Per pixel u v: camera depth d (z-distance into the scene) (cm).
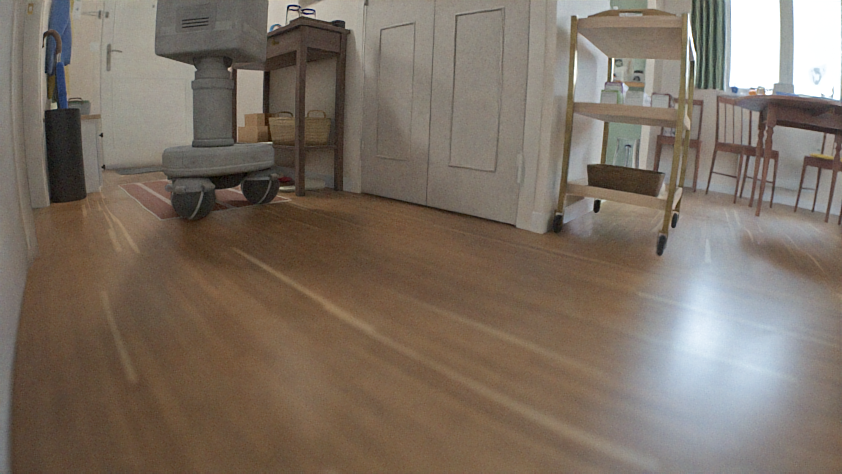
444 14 147.3
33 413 33.0
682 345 60.6
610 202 209.2
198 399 43.8
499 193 145.2
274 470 34.9
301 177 182.2
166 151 122.9
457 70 148.2
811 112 163.5
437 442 41.1
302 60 168.6
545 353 60.2
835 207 237.6
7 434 27.3
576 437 41.2
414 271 95.0
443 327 68.4
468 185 154.0
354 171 198.0
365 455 38.5
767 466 31.1
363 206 167.1
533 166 133.6
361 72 184.2
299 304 74.0
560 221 134.7
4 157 57.8
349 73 190.2
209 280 81.4
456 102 151.2
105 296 67.4
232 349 56.4
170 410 40.8
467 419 45.1
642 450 37.9
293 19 168.9
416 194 173.0
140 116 295.5
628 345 61.8
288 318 68.1
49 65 172.9
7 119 62.0
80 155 157.6
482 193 150.2
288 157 240.6
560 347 62.0
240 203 161.5
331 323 67.6
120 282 74.8
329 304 75.0
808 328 61.6
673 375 52.1
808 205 255.5
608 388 50.4
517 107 134.3
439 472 36.6
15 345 44.6
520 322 70.9
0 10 47.0
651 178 117.0
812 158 208.1
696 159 287.9
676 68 320.3
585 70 146.9
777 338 59.4
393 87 172.0
